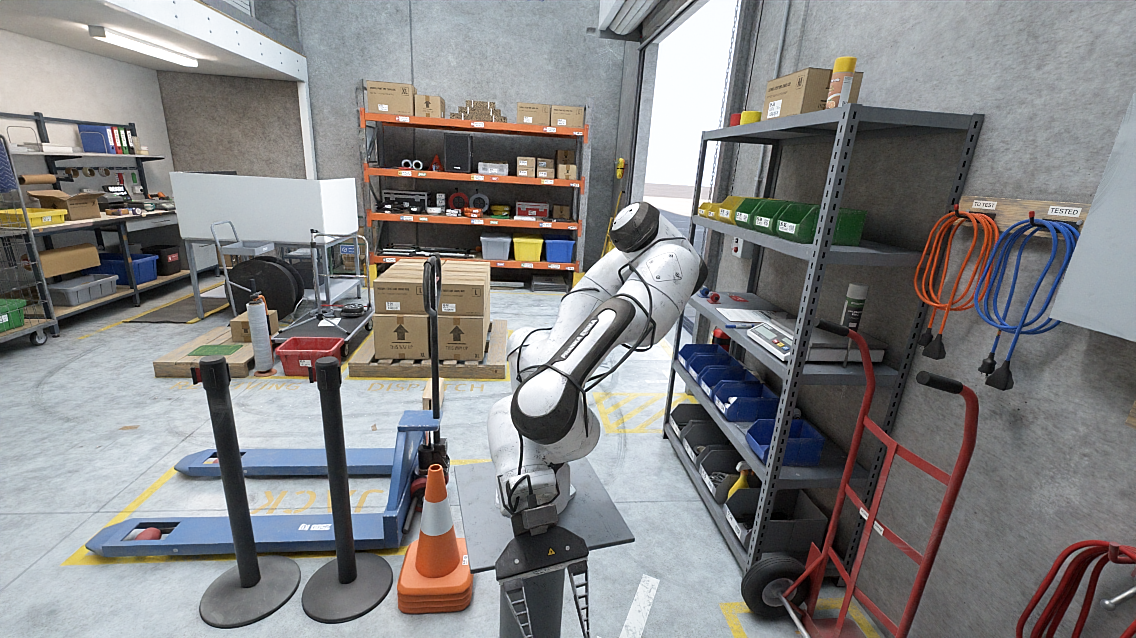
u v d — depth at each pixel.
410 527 2.201
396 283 3.593
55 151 4.432
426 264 1.902
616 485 2.585
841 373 1.715
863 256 1.577
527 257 6.364
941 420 1.597
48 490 2.292
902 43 1.799
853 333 1.495
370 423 3.038
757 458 1.947
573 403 0.666
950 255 1.579
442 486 1.762
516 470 0.713
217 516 2.079
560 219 6.261
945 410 1.583
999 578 1.397
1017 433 1.358
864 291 1.810
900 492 1.756
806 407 2.324
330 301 4.746
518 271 7.285
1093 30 1.203
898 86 1.813
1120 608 1.122
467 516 1.037
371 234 6.023
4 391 3.147
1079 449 1.210
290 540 1.974
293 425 2.962
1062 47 1.270
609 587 1.949
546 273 7.338
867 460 1.921
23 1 3.314
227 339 3.906
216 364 1.536
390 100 5.624
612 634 1.752
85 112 5.062
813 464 1.917
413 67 6.317
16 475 2.379
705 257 3.424
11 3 3.384
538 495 0.694
